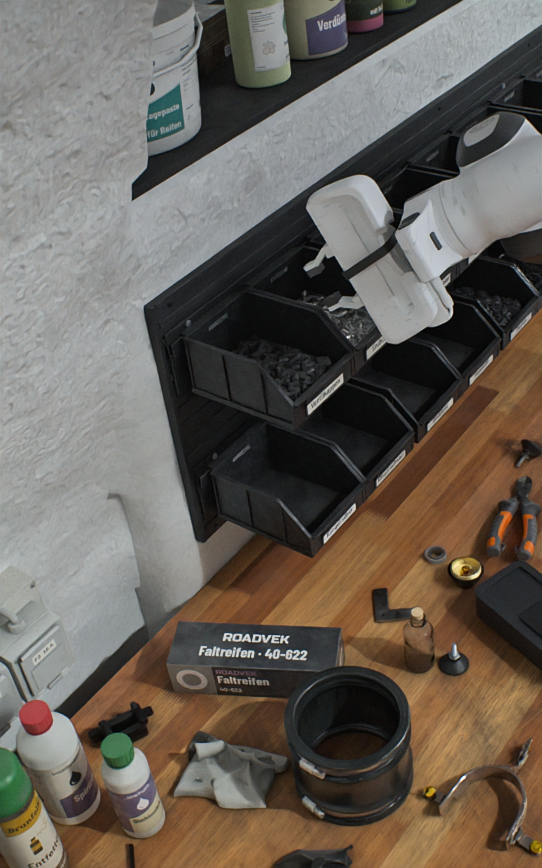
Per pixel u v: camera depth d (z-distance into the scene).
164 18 1.259
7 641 1.202
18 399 1.090
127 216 1.087
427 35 1.553
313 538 1.336
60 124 0.891
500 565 1.478
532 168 1.065
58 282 1.034
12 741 1.415
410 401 1.592
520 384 1.811
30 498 1.228
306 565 1.526
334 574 1.504
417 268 1.102
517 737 1.247
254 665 1.312
